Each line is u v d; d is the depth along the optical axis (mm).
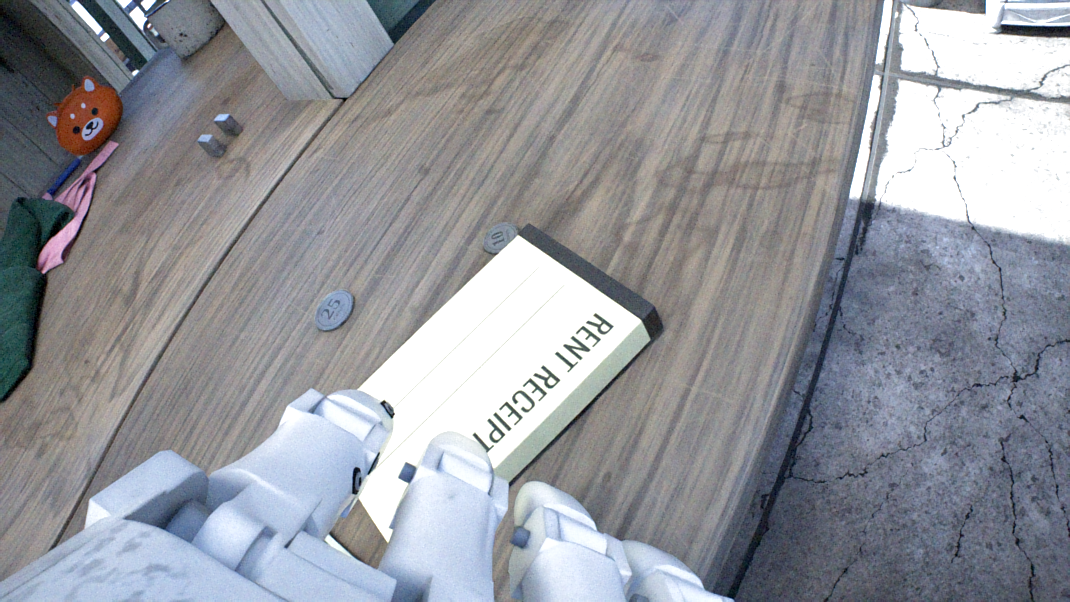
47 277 523
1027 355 948
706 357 224
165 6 636
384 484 224
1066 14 1244
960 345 1022
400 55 439
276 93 493
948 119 1299
